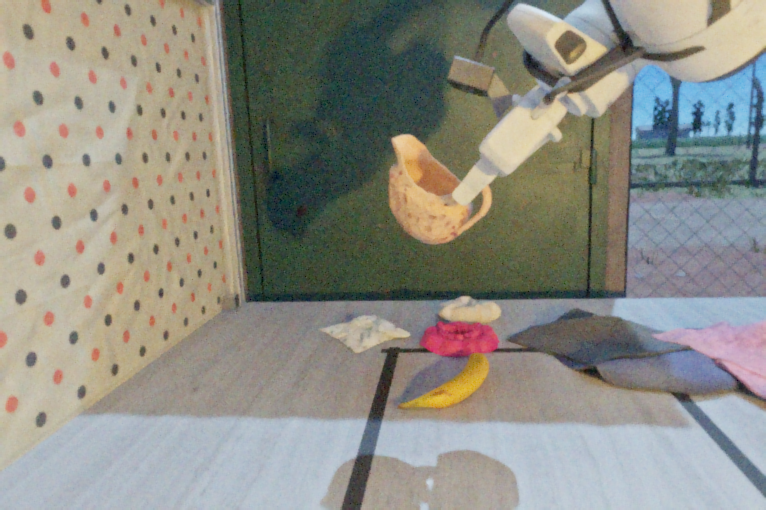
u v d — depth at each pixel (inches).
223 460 22.28
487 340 32.79
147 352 33.06
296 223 61.21
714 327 32.90
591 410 25.12
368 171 59.24
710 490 19.10
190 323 38.62
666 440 22.37
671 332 32.43
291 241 61.66
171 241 36.20
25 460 22.92
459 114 56.92
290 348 34.76
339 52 57.27
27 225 23.83
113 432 24.97
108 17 29.88
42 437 24.45
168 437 24.31
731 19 15.75
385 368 30.92
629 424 23.75
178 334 36.88
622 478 19.99
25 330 23.59
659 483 19.61
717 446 21.78
